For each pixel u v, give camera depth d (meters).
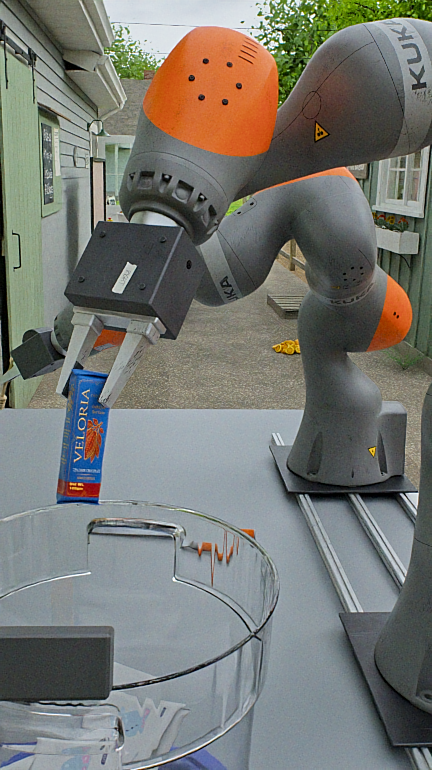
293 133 0.806
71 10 5.575
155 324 0.650
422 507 1.017
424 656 0.978
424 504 1.014
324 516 1.578
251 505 1.621
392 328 1.589
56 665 0.332
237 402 5.279
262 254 1.273
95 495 0.651
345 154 0.783
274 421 2.176
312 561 1.393
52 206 6.586
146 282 0.644
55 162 6.742
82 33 6.507
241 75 0.699
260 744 0.942
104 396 0.634
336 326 1.617
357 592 1.293
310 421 1.707
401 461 1.729
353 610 1.202
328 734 0.962
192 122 0.683
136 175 0.683
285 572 1.352
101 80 8.159
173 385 5.653
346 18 34.482
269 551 1.425
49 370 1.452
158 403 5.203
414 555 1.013
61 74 7.297
